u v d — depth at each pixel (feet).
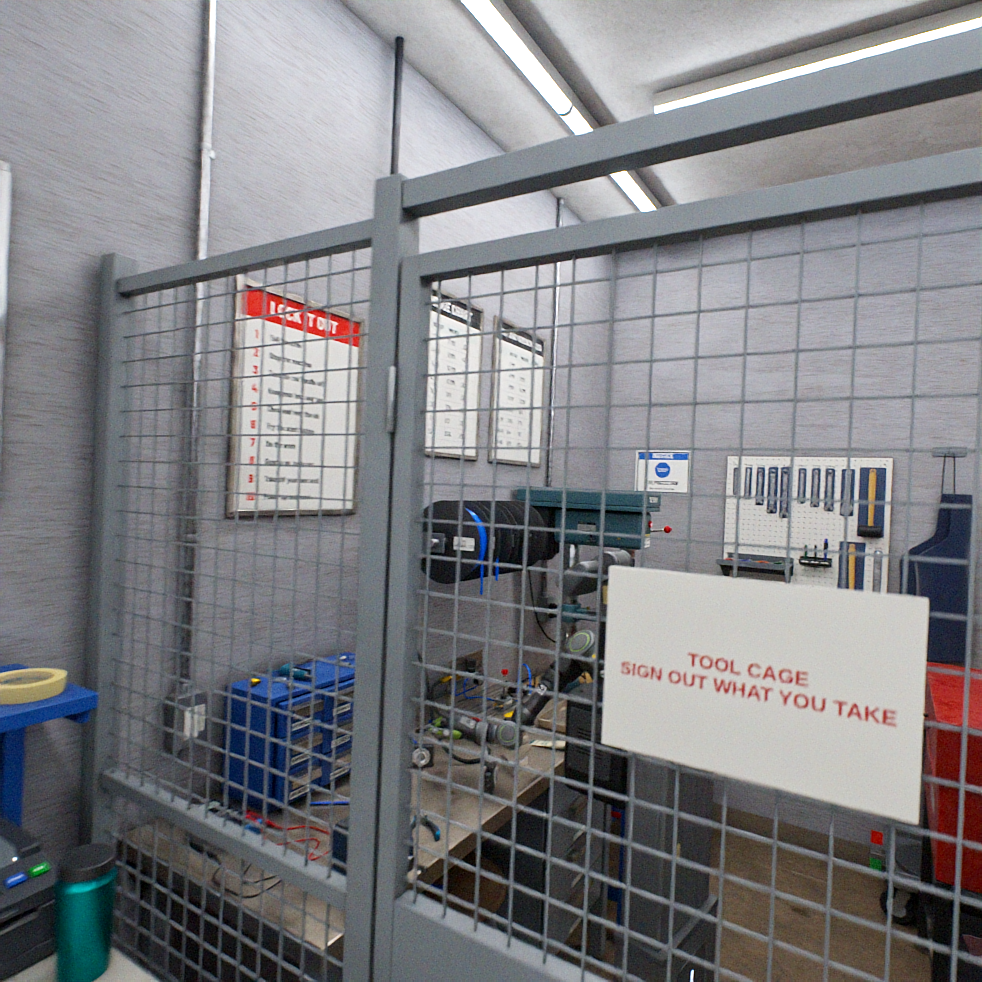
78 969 3.159
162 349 4.769
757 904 8.876
